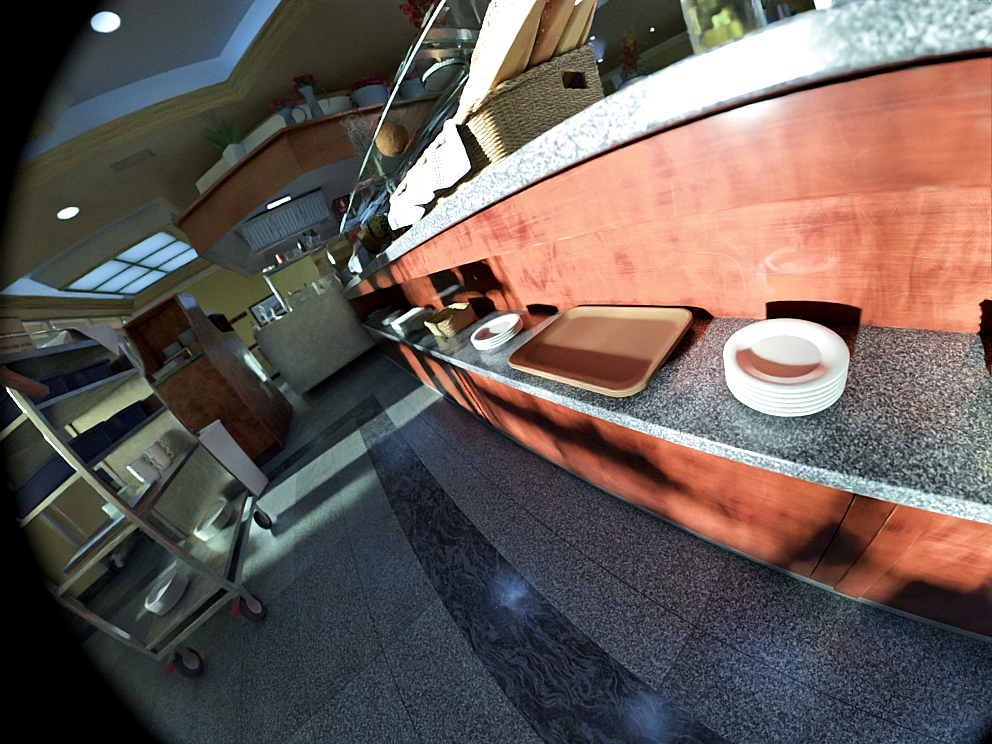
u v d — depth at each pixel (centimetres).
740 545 52.9
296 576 84.4
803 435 31.8
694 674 39.7
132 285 281.2
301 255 271.6
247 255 351.2
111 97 85.8
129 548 123.5
